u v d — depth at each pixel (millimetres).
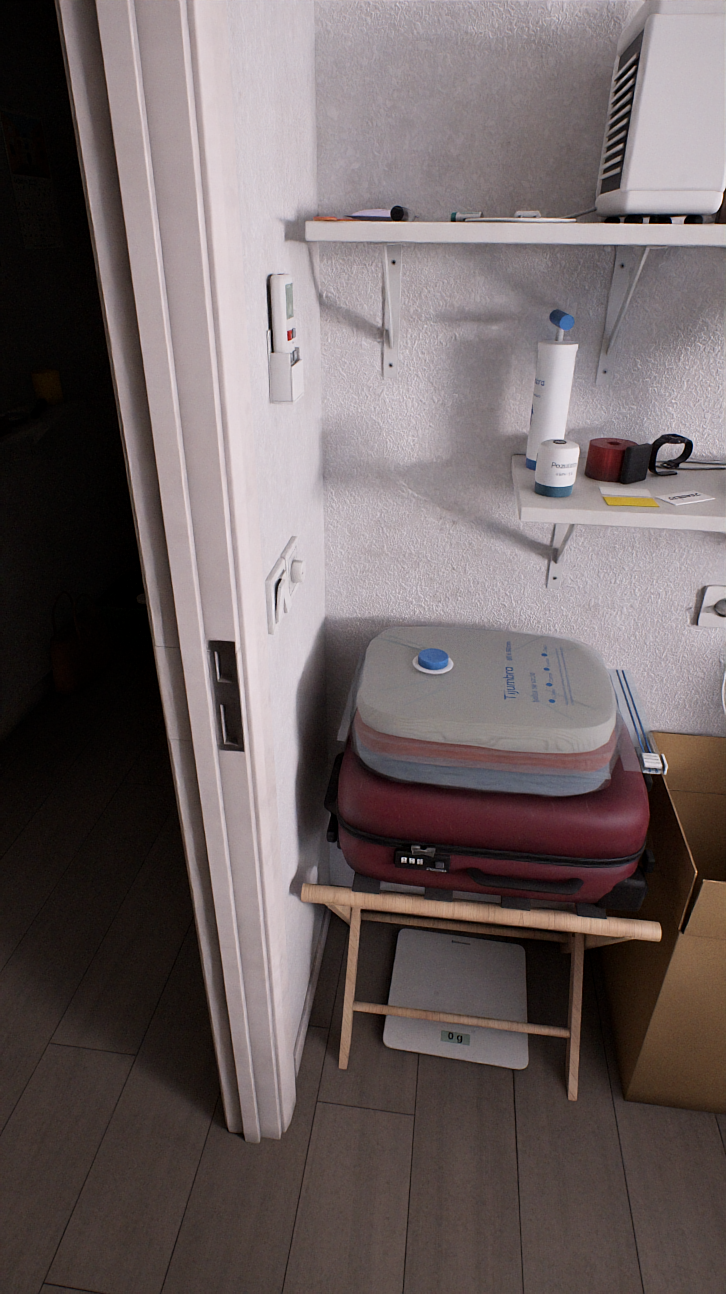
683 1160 1350
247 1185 1309
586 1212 1277
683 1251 1229
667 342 1137
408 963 1681
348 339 1196
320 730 1498
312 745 1415
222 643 848
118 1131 1385
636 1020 1396
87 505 2892
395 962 1683
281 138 881
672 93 803
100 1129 1388
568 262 1102
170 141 612
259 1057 1251
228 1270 1202
